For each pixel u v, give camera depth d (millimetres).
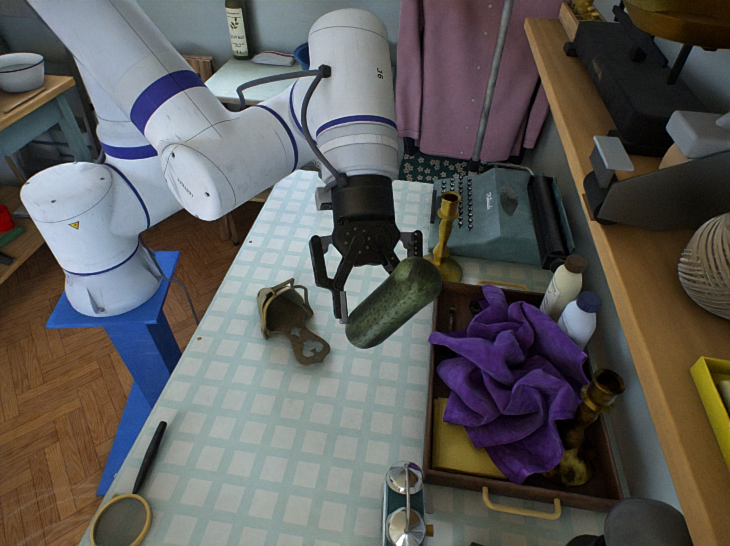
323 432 727
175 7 1907
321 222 1122
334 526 628
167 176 543
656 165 529
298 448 707
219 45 1988
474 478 646
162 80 513
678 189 400
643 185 402
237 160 525
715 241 337
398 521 520
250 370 807
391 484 556
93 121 2087
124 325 1085
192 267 2059
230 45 1980
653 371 321
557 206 1015
